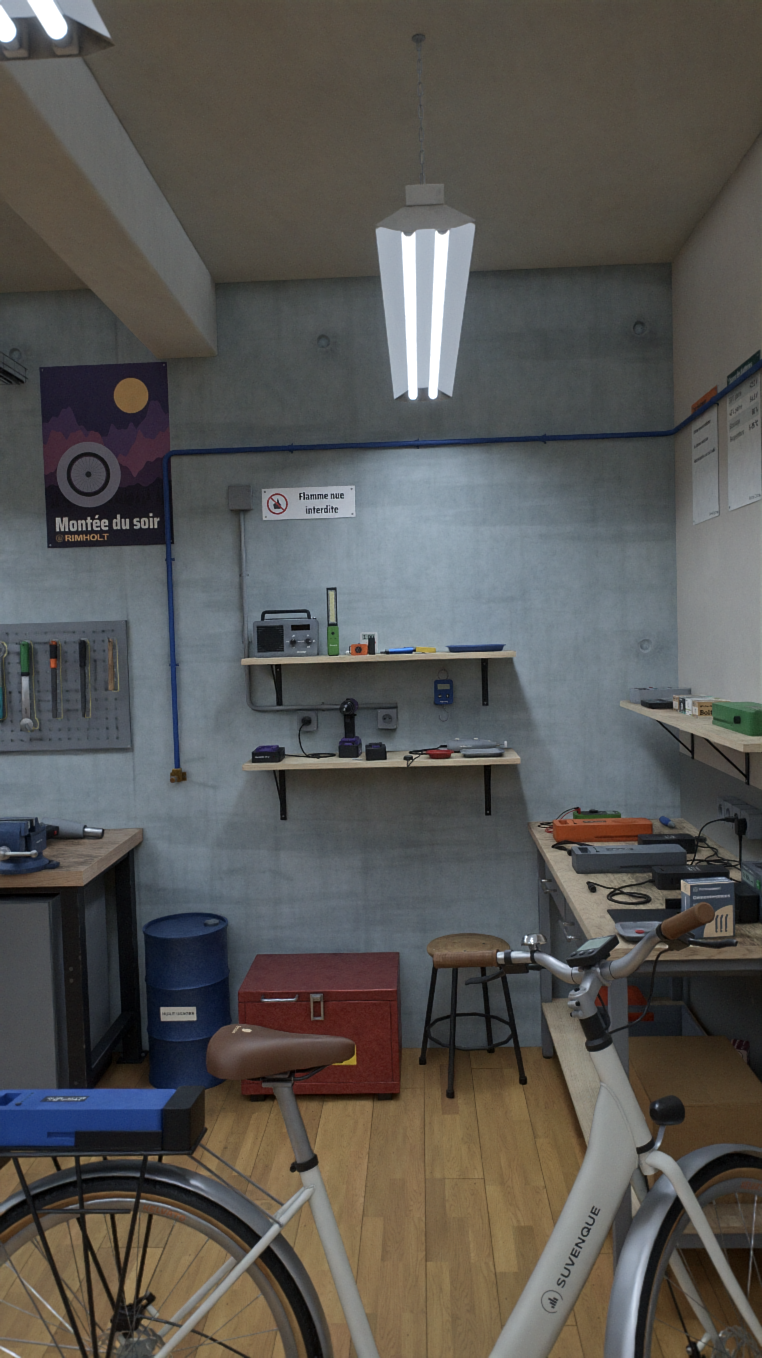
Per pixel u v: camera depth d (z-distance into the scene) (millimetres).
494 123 2630
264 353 3760
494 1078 3581
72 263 2789
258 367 3763
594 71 2397
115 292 3033
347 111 2547
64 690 3836
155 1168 1714
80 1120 1686
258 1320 2354
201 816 3855
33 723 3847
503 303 3714
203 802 3852
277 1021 3430
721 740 2437
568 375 3717
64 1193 1708
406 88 2447
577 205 3159
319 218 3198
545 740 3785
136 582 3822
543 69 2382
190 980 3534
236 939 3872
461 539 3762
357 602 3790
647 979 3812
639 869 2933
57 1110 1690
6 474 3823
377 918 3845
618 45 2292
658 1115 1730
